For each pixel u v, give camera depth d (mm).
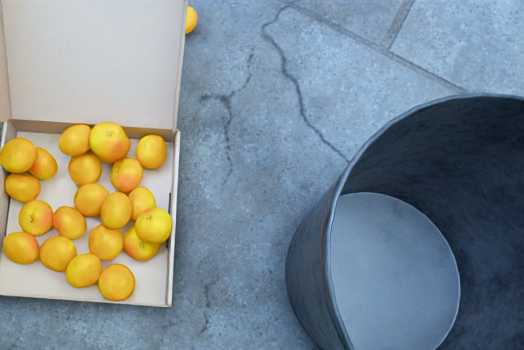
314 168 978
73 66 864
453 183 843
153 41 834
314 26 1044
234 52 1032
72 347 907
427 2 1055
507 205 794
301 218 957
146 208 897
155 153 924
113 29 827
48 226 915
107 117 911
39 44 846
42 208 910
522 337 769
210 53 1032
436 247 940
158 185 969
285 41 1037
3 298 927
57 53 853
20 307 923
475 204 843
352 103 1007
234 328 914
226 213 960
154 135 939
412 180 885
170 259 866
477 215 854
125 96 888
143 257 902
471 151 758
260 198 966
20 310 922
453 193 861
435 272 930
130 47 841
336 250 940
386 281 927
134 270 934
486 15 1048
